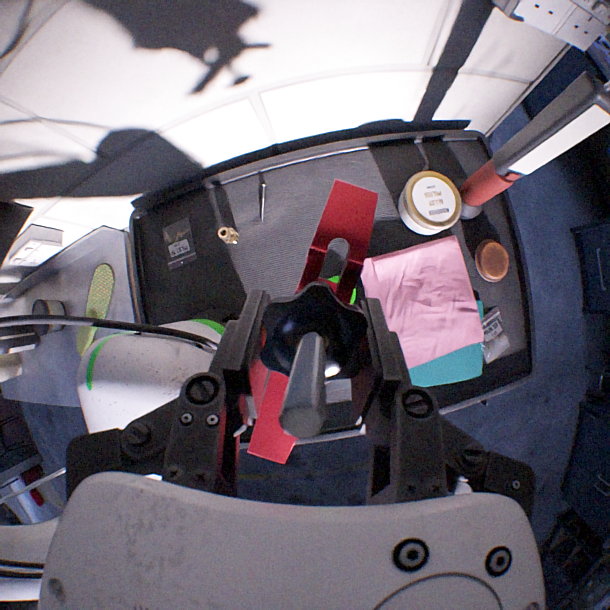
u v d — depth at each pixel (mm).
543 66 150
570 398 1162
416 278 353
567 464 1143
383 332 77
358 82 249
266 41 168
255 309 84
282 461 126
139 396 151
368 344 76
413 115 328
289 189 376
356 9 134
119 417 143
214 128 293
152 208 397
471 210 321
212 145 331
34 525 91
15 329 468
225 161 386
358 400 81
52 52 74
